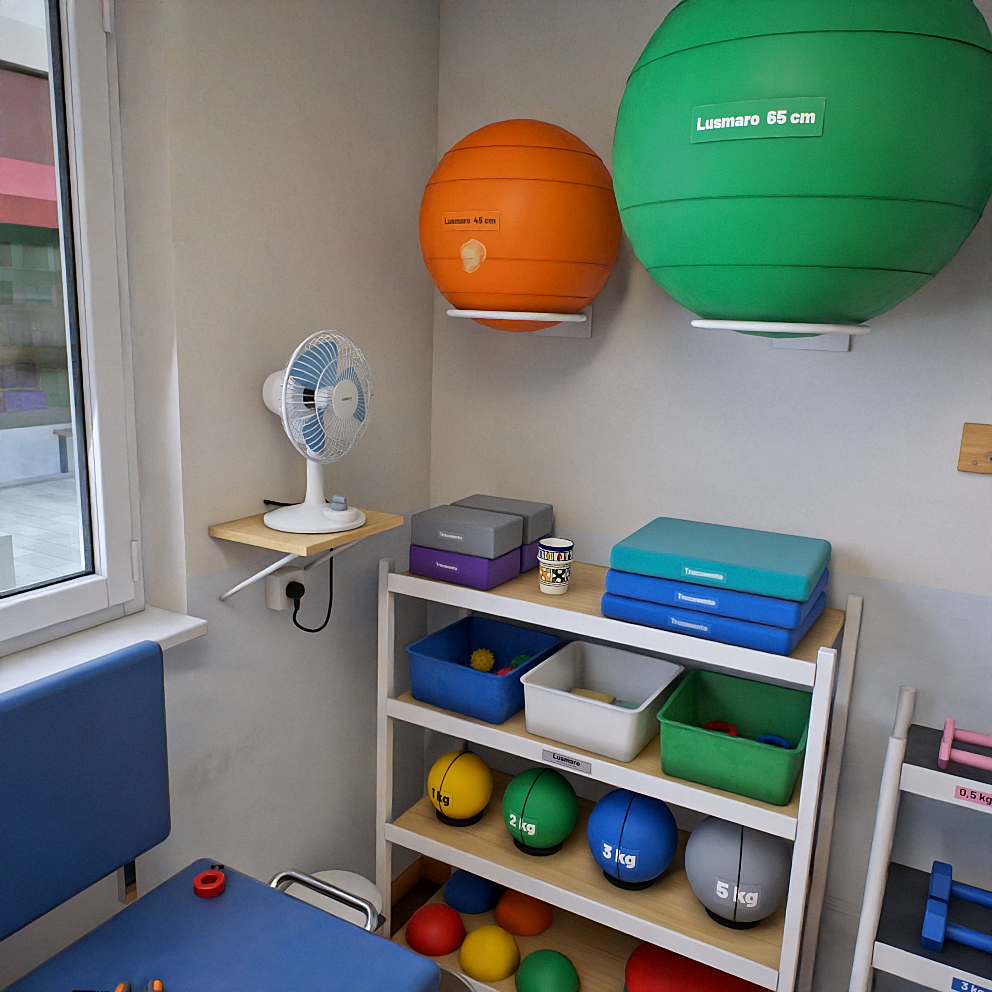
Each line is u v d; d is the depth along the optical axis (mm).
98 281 1557
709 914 1931
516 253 1749
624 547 1802
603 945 2314
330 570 2080
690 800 1784
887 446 1887
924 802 1973
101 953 1363
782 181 1286
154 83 1564
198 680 1812
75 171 1514
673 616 1771
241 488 1845
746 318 1506
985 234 1735
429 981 1347
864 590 1960
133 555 1697
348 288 2060
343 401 1742
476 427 2381
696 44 1335
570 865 2093
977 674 1876
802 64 1242
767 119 1266
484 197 1733
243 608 1899
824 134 1249
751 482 2042
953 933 1692
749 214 1329
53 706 1320
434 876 2721
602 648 2209
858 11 1238
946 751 1708
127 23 1572
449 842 2165
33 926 1547
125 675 1429
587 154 1804
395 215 2180
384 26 2046
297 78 1826
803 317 1464
